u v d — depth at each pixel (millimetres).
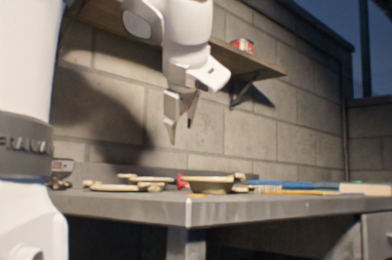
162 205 474
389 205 986
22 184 216
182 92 773
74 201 603
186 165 1364
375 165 2339
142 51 1253
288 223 982
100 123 1113
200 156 1418
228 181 668
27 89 226
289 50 1996
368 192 1146
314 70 2198
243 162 1614
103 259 1080
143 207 496
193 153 1396
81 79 1080
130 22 715
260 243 1027
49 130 243
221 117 1532
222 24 1586
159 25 687
